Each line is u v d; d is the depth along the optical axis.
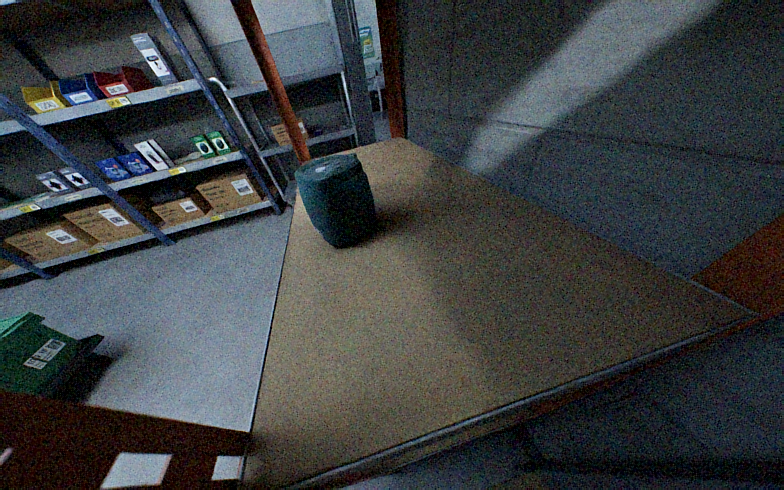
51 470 0.058
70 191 1.349
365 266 0.223
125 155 1.305
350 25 1.131
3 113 1.309
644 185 0.167
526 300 0.160
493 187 0.302
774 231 0.114
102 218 1.506
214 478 0.552
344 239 0.242
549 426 0.379
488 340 0.143
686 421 0.185
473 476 0.473
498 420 0.395
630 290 0.151
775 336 0.130
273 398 0.139
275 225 1.637
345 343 0.160
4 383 0.636
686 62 0.132
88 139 1.477
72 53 1.227
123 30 1.219
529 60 0.224
